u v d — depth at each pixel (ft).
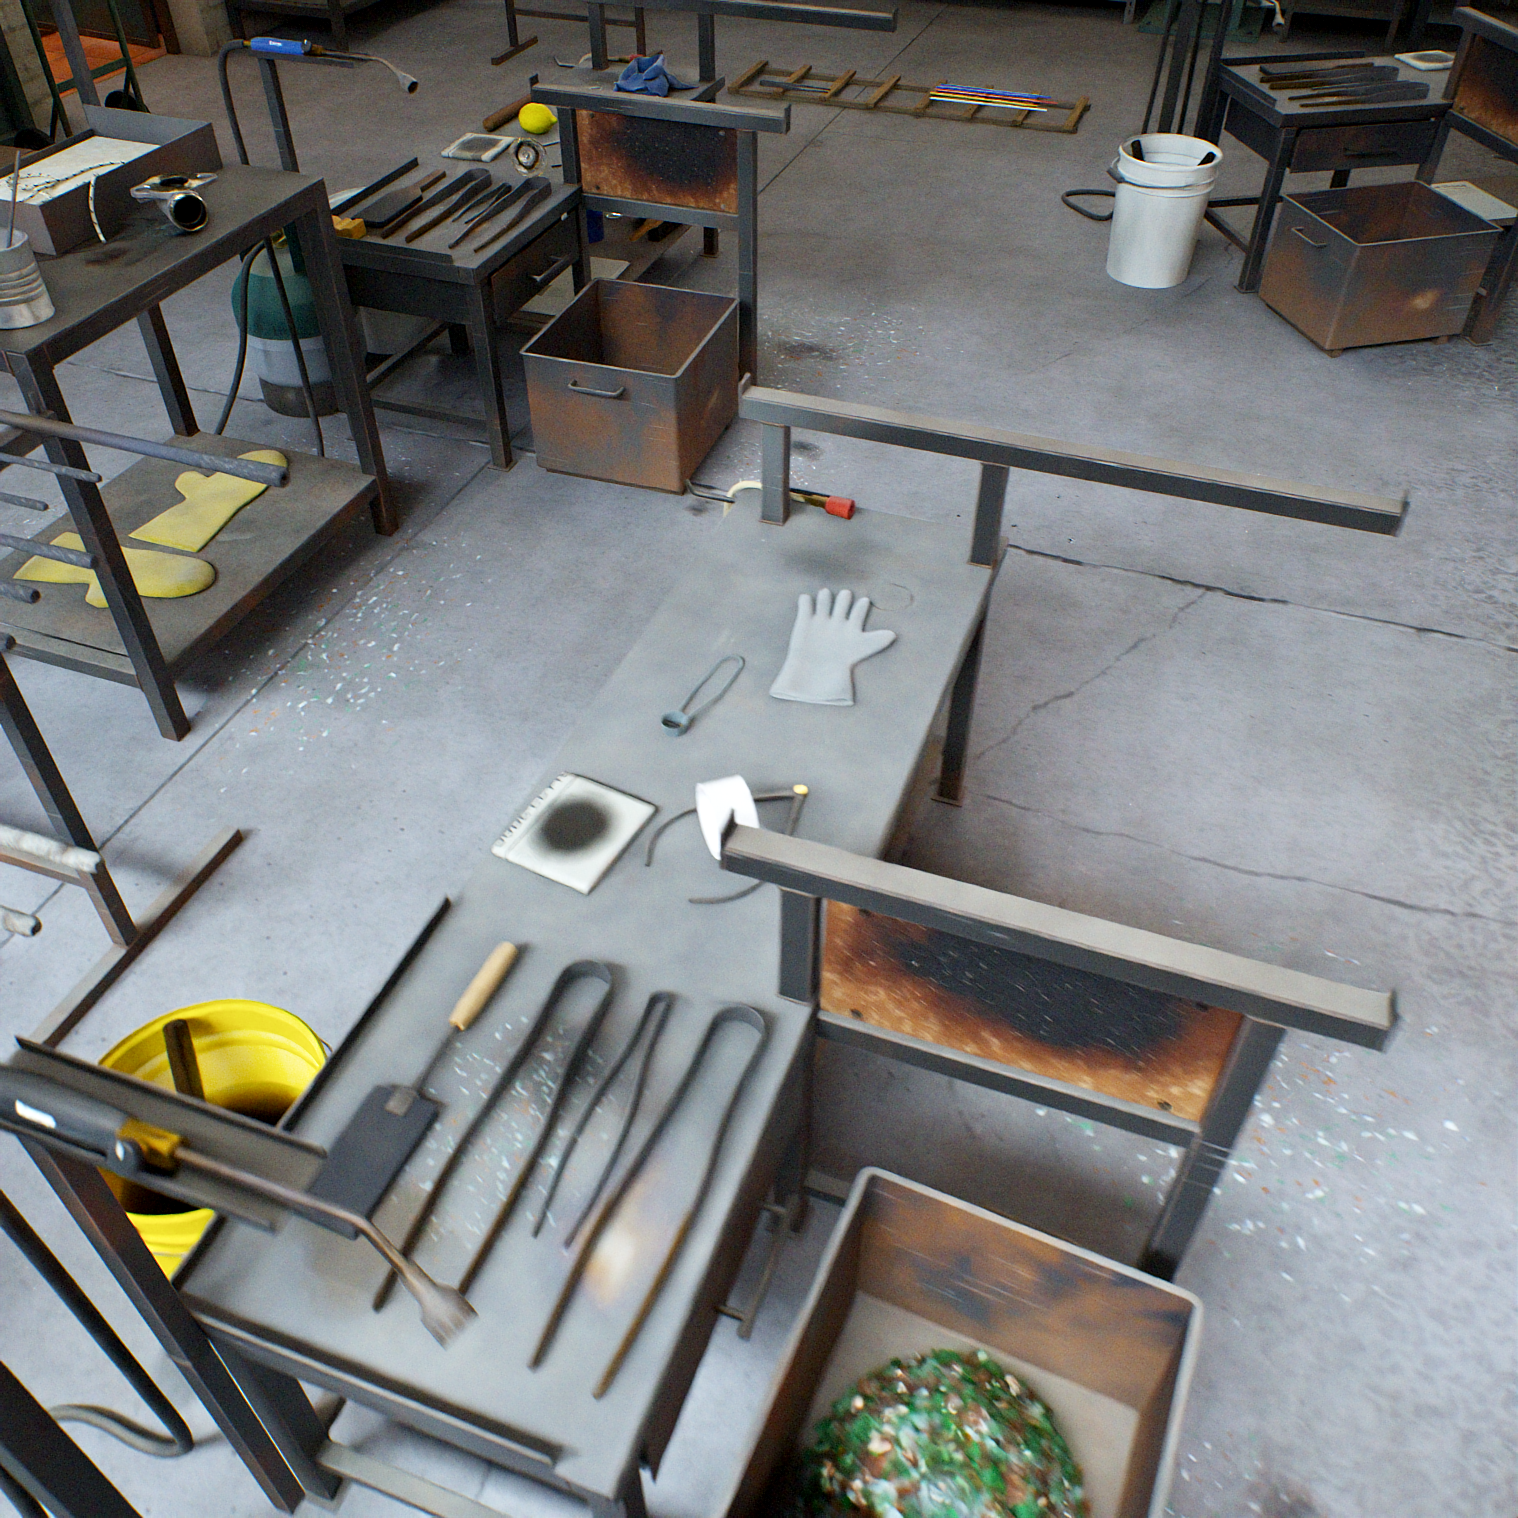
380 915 7.353
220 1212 2.807
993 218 14.846
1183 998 4.158
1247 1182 6.177
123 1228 3.484
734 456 11.013
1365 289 11.895
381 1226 4.189
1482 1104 6.487
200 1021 5.462
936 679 6.193
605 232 13.440
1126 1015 4.303
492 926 5.090
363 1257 4.113
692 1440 5.336
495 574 9.759
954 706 7.537
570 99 10.387
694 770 5.734
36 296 6.789
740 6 12.330
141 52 19.461
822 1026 4.875
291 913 7.362
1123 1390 5.260
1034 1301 5.114
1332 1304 5.753
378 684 8.825
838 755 5.806
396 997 4.842
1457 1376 5.530
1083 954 4.140
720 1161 4.359
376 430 9.614
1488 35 11.896
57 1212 6.052
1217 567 9.849
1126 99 17.970
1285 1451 5.312
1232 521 10.307
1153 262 13.284
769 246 14.249
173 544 9.052
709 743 5.862
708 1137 4.424
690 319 10.990
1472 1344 5.628
